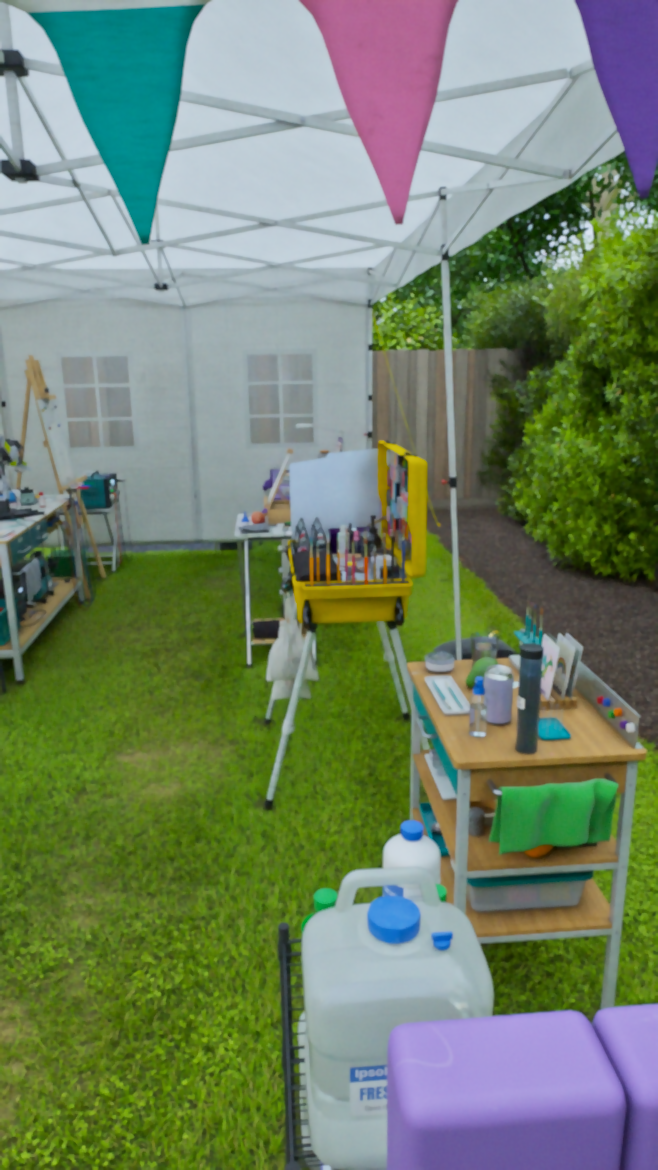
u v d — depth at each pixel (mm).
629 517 5711
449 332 3729
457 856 1758
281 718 3641
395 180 783
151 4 728
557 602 5380
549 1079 139
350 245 5923
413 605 5332
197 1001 1997
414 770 2304
